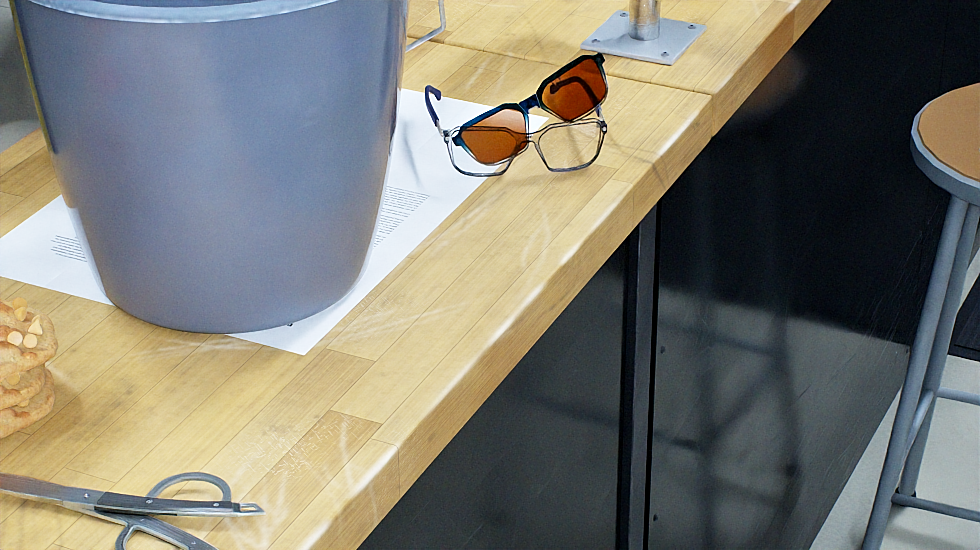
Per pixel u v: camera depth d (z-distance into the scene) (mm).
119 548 1296
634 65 1917
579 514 1960
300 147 1422
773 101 2225
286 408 1439
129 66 1368
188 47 1354
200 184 1418
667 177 1795
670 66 1915
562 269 1611
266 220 1446
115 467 1380
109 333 1523
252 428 1418
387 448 1397
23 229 1657
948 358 3279
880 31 2592
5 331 1406
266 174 1422
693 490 2268
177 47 1354
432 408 1441
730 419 2343
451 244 1634
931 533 2895
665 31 1970
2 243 1638
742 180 2183
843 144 2544
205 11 1329
